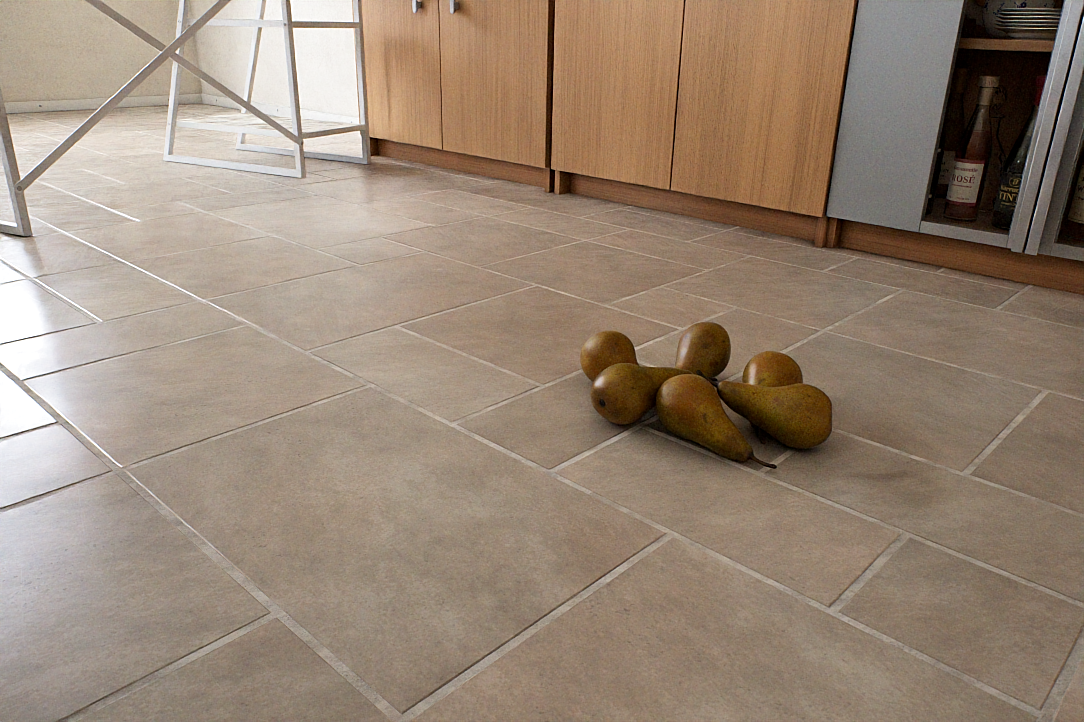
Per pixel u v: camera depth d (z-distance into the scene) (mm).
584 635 673
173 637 661
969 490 898
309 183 2450
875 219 1755
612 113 2143
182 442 960
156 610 690
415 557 765
